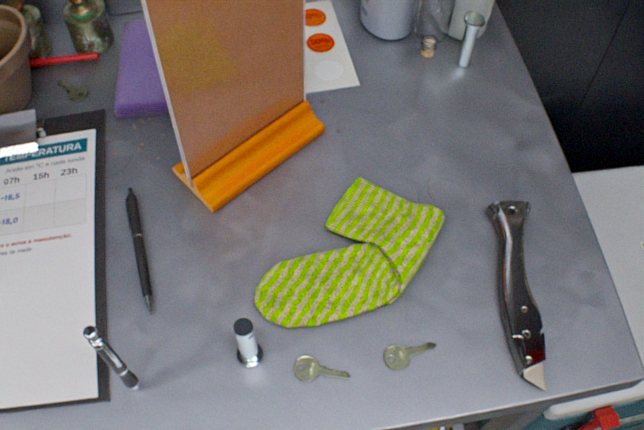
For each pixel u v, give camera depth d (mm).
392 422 529
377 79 729
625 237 1061
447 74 736
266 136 652
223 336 566
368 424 528
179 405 532
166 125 687
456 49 759
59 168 650
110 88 714
